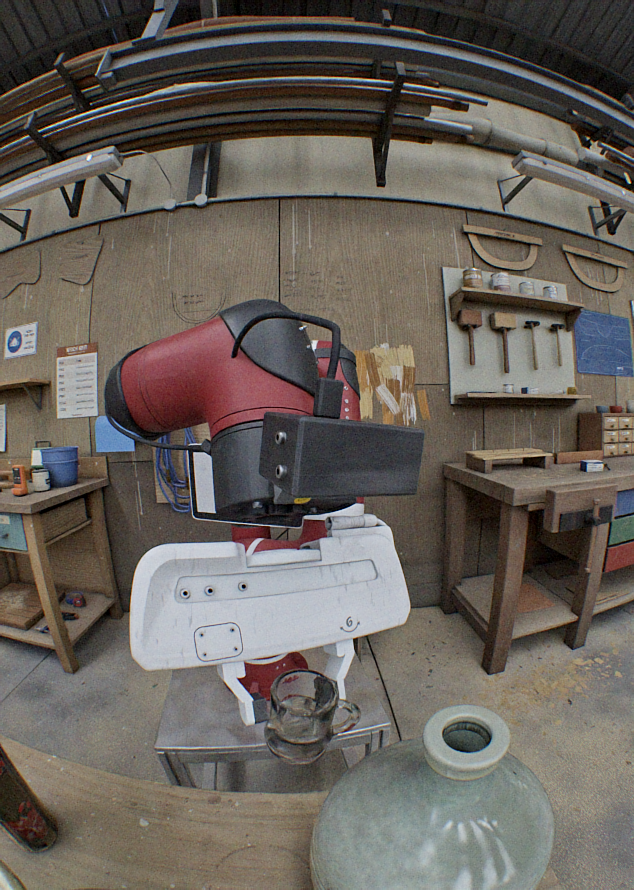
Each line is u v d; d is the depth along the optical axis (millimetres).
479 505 1896
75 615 1463
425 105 1377
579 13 1068
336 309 1799
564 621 1305
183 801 252
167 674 1348
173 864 167
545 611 1420
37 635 1249
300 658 794
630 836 333
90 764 752
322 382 158
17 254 1635
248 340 247
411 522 1903
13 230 1821
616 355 1916
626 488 1212
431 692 1235
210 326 266
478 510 1898
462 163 1998
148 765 820
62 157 1384
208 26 1140
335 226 1763
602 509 1072
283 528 1864
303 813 253
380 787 159
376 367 1831
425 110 1398
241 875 168
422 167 1982
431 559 1928
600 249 1862
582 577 1321
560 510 1066
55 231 1624
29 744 734
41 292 1676
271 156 1923
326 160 1945
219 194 1923
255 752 522
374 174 1972
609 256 1870
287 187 1951
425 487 1894
